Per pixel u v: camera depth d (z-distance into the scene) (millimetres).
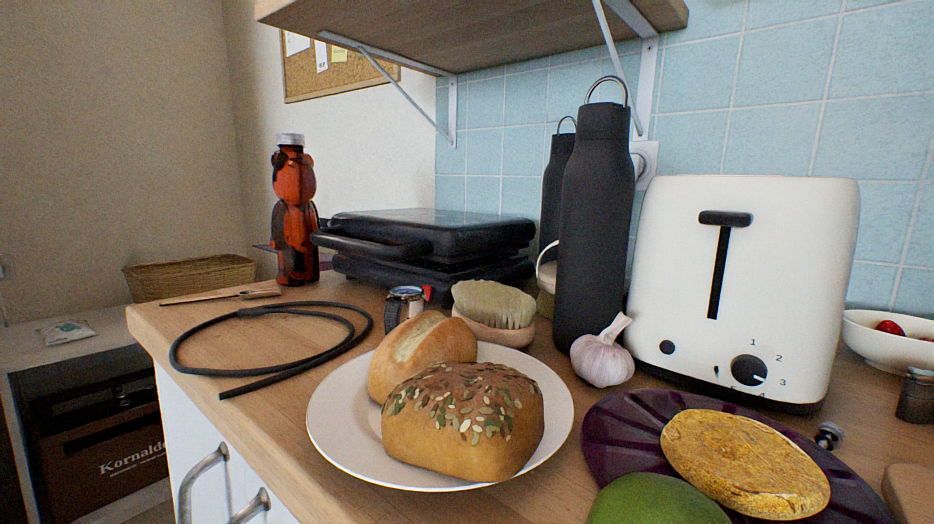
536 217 791
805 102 514
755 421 269
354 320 500
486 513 217
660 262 349
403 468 227
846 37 483
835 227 284
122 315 1347
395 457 233
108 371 1463
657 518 147
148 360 1550
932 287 467
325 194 1282
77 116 1309
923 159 458
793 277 293
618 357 337
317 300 576
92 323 1272
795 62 515
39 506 1227
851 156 494
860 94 482
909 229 472
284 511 323
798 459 233
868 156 485
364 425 275
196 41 1523
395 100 1008
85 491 1183
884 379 383
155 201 1495
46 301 1315
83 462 1169
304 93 1263
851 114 489
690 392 348
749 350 314
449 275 526
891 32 460
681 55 594
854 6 476
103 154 1368
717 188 320
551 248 628
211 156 1613
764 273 302
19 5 1188
